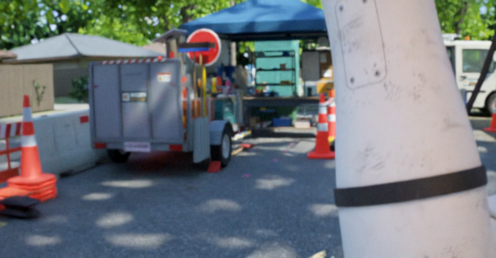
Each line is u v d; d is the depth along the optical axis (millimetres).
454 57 12426
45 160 5778
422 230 335
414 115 348
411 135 346
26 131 4868
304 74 11793
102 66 5983
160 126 5862
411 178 341
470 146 355
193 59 5825
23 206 4219
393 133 350
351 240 375
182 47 5833
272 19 8964
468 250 334
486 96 12426
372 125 360
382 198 347
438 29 379
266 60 14604
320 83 13546
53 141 5996
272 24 8922
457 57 12319
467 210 338
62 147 6169
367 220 357
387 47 362
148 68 5801
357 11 375
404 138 347
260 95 9282
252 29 9029
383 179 350
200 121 5988
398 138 348
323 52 11607
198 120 5894
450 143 345
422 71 356
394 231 343
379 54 364
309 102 9046
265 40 12053
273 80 14619
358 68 374
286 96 9359
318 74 11703
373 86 364
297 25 8803
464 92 10704
